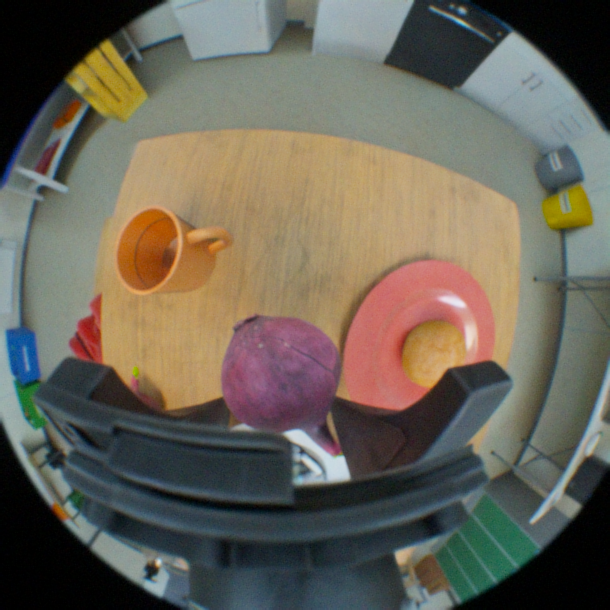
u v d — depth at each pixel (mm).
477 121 1072
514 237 294
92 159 846
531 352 1174
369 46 808
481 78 751
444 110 1045
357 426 96
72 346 393
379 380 270
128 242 170
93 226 888
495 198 288
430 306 276
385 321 264
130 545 917
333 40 796
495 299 293
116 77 489
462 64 703
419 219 276
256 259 261
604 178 513
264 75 937
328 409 122
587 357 831
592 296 845
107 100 578
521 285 1135
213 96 918
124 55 570
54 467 675
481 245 287
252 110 949
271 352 104
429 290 267
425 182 275
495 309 293
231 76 916
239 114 944
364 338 258
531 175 1134
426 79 1026
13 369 585
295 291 266
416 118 1029
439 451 51
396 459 63
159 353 254
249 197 257
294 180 260
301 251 265
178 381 257
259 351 104
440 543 1156
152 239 207
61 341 882
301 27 918
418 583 766
